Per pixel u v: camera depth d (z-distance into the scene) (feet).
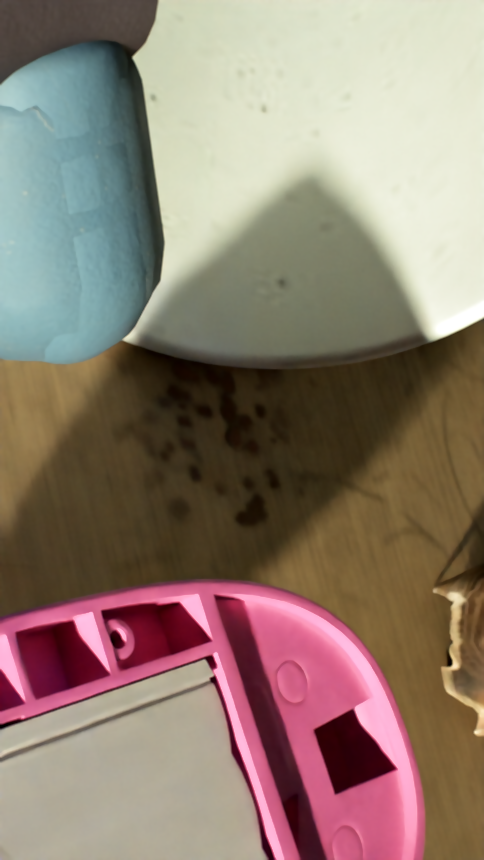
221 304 0.891
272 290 0.903
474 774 1.048
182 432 0.899
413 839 0.551
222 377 0.959
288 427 1.012
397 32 1.015
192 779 0.486
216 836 0.484
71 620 0.485
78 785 0.452
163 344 0.859
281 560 0.939
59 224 0.306
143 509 0.835
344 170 0.960
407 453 1.155
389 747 0.570
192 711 0.497
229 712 0.510
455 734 1.047
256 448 0.962
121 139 0.311
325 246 0.922
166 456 0.871
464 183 0.888
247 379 0.989
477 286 0.838
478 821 1.027
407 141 0.947
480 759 1.064
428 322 0.851
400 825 0.556
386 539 1.071
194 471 0.890
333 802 0.535
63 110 0.296
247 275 0.910
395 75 0.991
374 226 0.919
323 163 0.970
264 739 0.520
